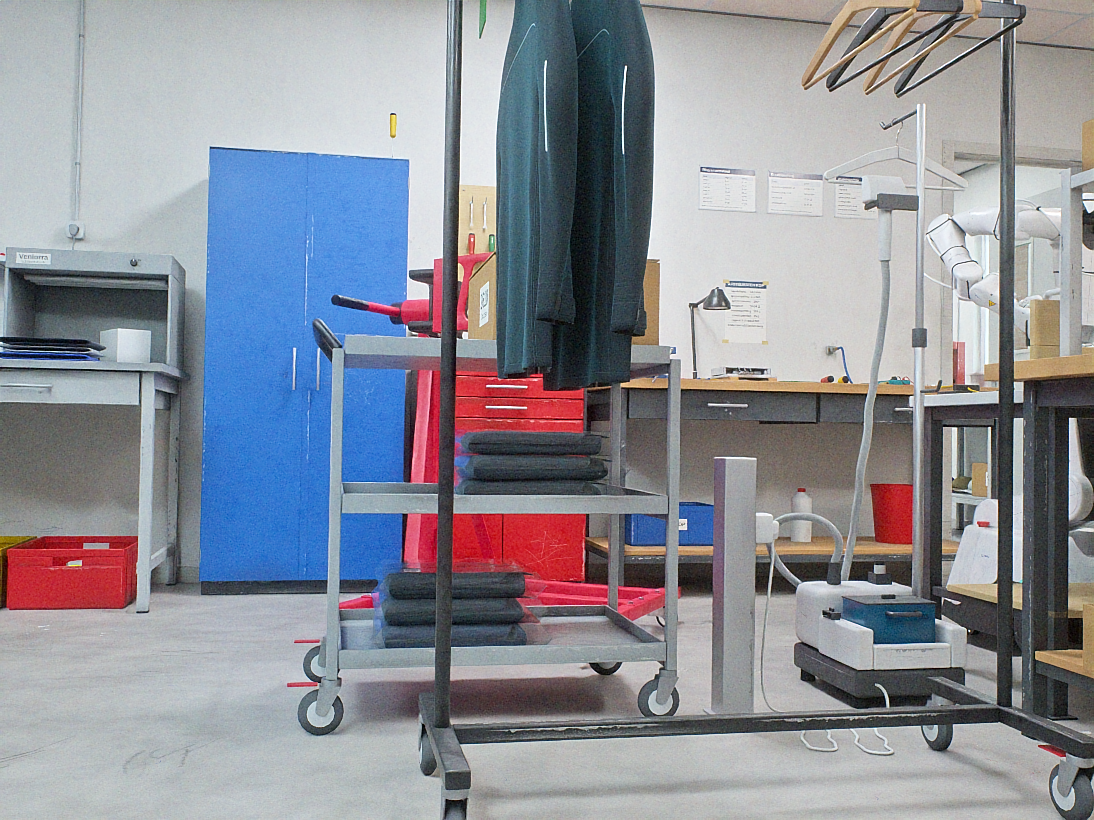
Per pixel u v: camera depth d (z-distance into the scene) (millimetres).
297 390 4335
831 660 2777
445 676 1869
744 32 5195
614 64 1713
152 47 4655
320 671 2824
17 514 4509
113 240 4607
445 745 1764
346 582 4406
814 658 2865
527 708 2612
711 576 5091
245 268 4305
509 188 2007
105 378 3844
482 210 4909
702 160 5139
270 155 4334
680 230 5110
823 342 5242
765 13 5146
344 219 4386
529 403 4420
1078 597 2837
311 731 2344
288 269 4338
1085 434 3359
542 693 2765
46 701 2604
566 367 1957
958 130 5410
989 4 1974
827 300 5250
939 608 3146
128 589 4020
